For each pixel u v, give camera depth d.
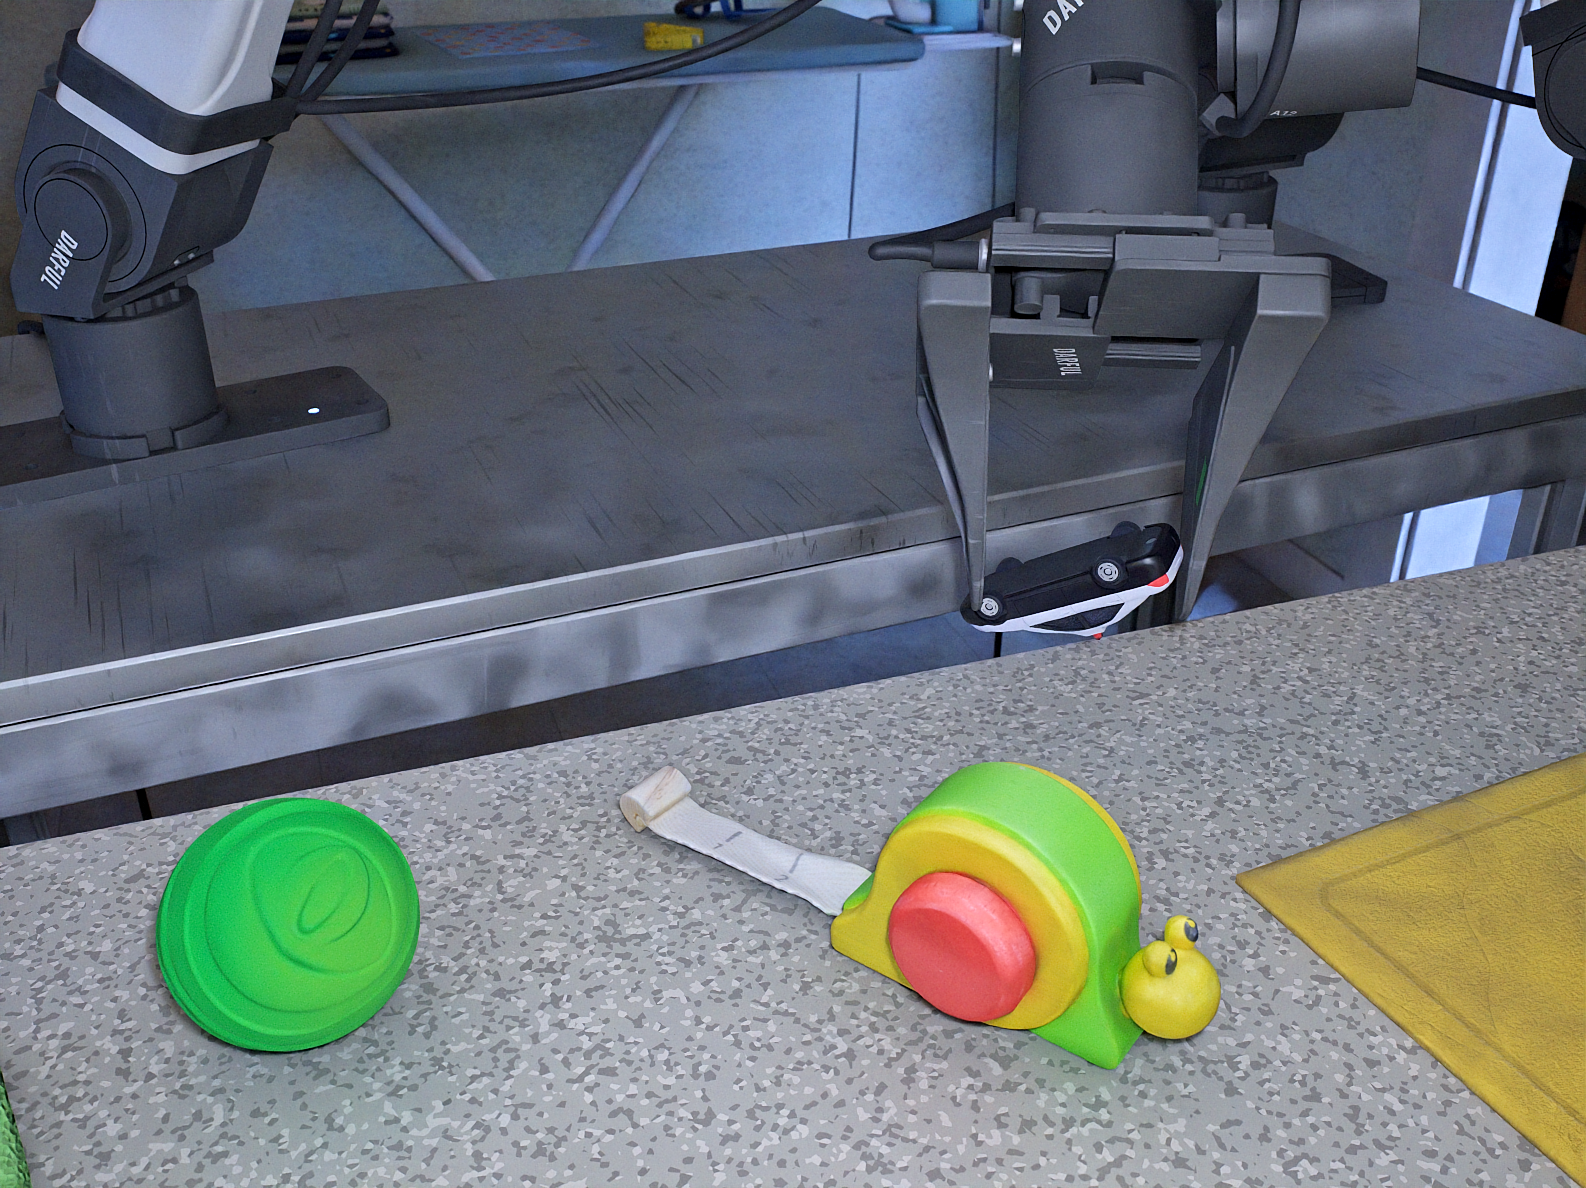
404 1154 0.369
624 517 0.615
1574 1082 0.385
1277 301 0.421
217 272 2.355
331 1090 0.387
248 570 0.573
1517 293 2.097
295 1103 0.383
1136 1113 0.381
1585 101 0.596
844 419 0.708
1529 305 2.115
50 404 0.721
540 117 2.416
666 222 2.566
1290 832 0.483
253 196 0.638
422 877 0.461
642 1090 0.387
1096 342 0.480
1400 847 0.469
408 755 2.122
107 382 0.627
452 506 0.623
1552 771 0.505
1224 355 0.466
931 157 2.678
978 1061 0.396
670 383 0.749
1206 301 0.444
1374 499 0.731
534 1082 0.390
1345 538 2.398
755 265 0.927
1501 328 0.828
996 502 0.636
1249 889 0.453
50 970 0.425
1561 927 0.437
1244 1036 0.405
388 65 1.890
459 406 0.721
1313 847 0.476
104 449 0.638
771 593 0.612
